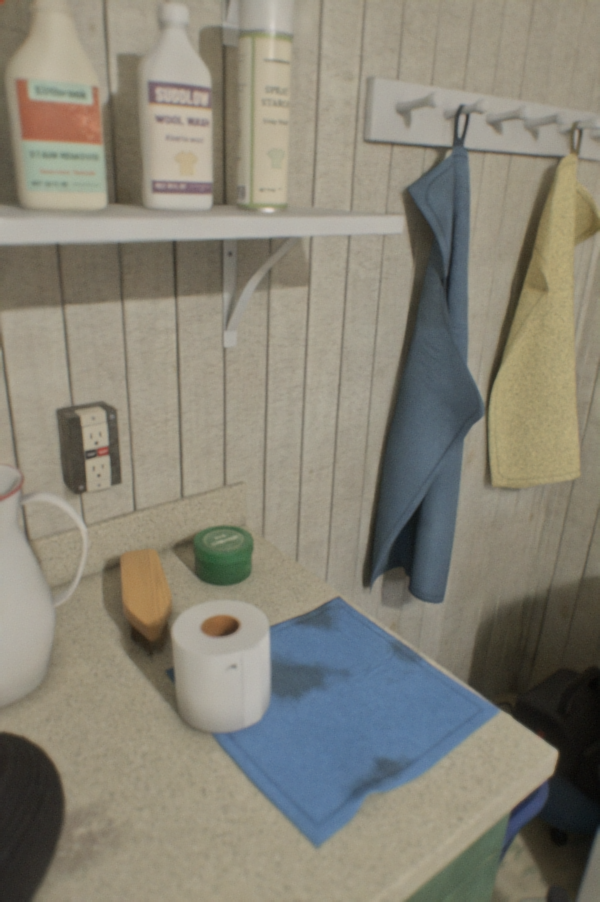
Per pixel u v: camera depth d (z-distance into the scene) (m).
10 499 0.703
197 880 0.585
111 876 0.586
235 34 0.892
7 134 0.771
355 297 1.186
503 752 0.731
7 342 0.847
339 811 0.651
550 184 1.423
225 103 0.923
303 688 0.807
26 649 0.742
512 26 1.204
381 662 0.856
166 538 1.081
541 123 1.255
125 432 0.992
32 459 0.917
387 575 1.527
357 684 0.817
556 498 1.851
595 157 1.457
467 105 1.110
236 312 1.008
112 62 0.815
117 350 0.942
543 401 1.510
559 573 1.898
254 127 0.805
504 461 1.591
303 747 0.724
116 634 0.889
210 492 1.112
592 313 1.656
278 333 1.107
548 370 1.485
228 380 1.076
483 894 0.831
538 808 1.421
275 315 1.091
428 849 0.621
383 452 1.375
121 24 0.807
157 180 0.752
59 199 0.689
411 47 1.083
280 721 0.757
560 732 1.587
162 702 0.779
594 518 1.777
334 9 0.976
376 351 1.265
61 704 0.770
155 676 0.818
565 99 1.362
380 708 0.782
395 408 1.352
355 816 0.650
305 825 0.637
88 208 0.710
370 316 1.224
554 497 1.850
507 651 2.051
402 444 1.300
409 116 1.101
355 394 1.267
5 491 0.766
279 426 1.176
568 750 1.580
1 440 0.883
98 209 0.721
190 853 0.608
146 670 0.827
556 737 1.600
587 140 1.419
